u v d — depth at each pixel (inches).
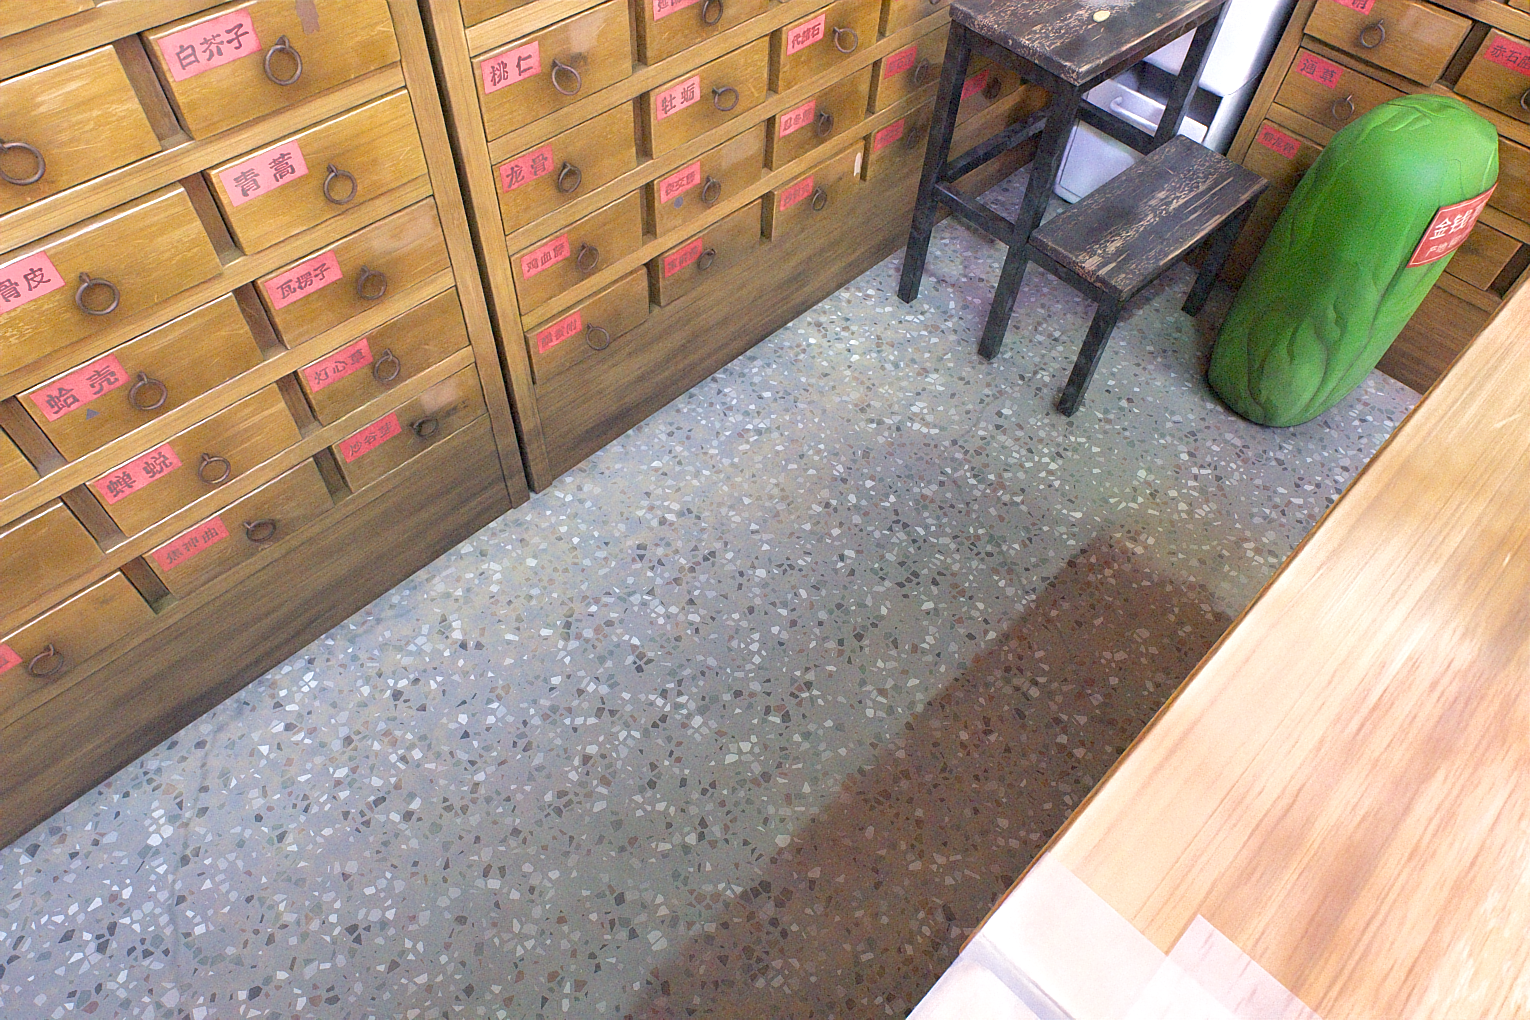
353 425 41.11
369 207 35.53
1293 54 55.15
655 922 40.90
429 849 42.20
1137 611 50.72
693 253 50.26
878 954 40.56
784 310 60.52
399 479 44.99
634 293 48.64
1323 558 10.59
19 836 41.63
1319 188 48.60
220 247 33.07
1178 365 61.25
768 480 54.59
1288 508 55.07
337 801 43.22
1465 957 8.27
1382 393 60.62
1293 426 58.70
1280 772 9.15
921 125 58.73
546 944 40.22
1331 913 8.43
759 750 45.45
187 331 33.40
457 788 43.79
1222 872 8.59
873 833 43.45
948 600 50.60
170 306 32.44
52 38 25.84
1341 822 8.90
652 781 44.37
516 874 41.76
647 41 40.16
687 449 55.62
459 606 49.13
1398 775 9.19
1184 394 59.83
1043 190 51.09
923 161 61.80
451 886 41.37
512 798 43.64
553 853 42.34
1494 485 11.29
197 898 40.65
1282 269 51.58
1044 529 53.48
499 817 43.13
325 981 39.06
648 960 40.04
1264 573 52.44
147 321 32.18
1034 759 45.79
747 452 55.68
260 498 39.81
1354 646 9.97
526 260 42.43
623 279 47.61
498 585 49.93
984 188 70.10
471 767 44.38
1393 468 11.38
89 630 37.60
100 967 39.00
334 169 33.17
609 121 41.24
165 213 30.21
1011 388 59.48
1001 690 47.77
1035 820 44.11
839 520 53.22
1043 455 56.52
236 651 44.29
